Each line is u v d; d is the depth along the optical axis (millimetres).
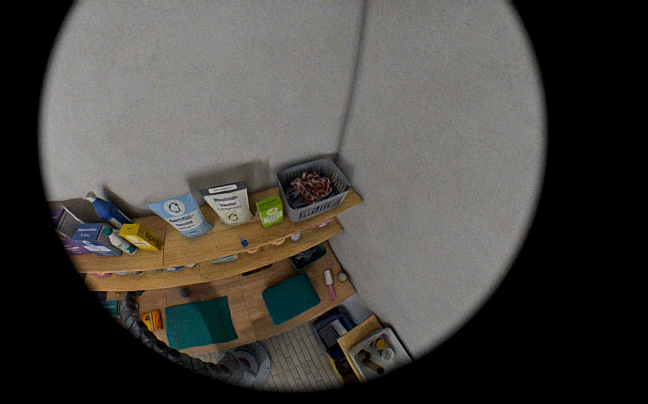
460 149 272
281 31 398
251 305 719
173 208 399
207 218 565
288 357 747
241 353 695
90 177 325
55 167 230
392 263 507
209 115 443
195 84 380
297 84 510
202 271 613
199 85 386
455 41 230
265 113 520
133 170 405
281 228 560
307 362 702
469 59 214
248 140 549
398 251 479
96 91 248
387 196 529
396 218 491
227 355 436
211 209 603
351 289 809
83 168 299
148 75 308
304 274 846
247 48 389
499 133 182
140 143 380
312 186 625
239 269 657
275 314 622
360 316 762
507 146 167
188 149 467
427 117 349
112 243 297
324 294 796
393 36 382
